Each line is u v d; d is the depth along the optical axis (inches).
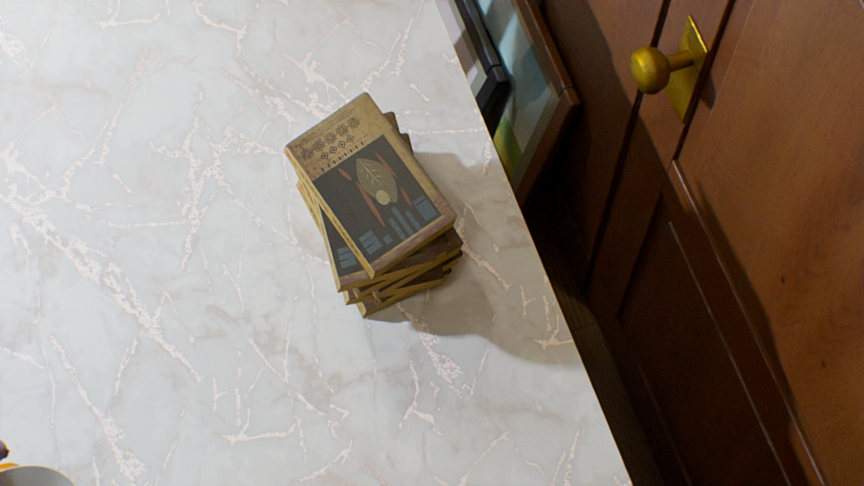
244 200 68.72
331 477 63.79
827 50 52.54
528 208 94.04
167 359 65.75
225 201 68.69
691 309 76.75
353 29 72.24
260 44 71.88
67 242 67.84
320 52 71.73
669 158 72.30
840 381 60.71
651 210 77.66
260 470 63.88
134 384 65.30
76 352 65.84
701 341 76.80
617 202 83.25
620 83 75.25
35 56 71.52
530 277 67.38
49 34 71.99
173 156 69.55
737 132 63.10
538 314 66.70
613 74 75.90
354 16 72.52
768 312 66.18
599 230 88.32
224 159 69.51
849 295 57.22
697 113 67.48
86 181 69.02
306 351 65.94
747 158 62.92
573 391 65.34
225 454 64.13
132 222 68.25
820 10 52.10
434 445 64.36
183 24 72.27
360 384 65.38
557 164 93.47
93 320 66.42
